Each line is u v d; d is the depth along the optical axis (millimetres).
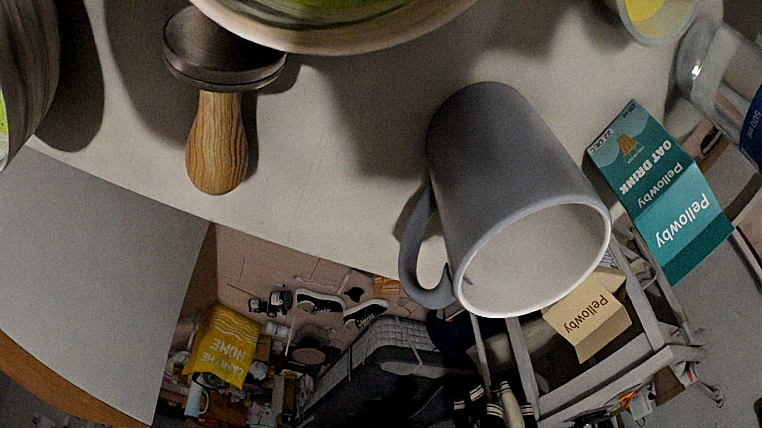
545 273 163
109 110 164
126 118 170
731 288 905
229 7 82
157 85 160
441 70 172
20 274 392
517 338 1266
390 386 1802
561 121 195
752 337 738
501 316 157
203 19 119
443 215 152
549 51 164
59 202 525
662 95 179
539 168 117
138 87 158
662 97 180
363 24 96
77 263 549
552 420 958
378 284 1481
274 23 89
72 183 570
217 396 2297
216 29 119
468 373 1794
